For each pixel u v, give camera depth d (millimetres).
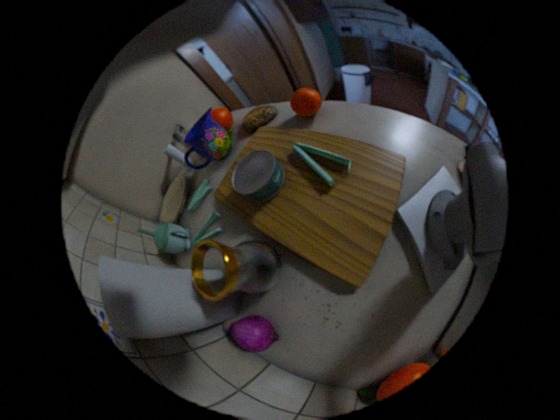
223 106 555
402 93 1143
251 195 206
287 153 251
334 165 206
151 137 329
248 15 335
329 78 1434
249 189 204
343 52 1546
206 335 138
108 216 177
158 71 193
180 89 333
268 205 226
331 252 165
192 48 227
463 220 54
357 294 142
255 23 452
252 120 321
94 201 129
